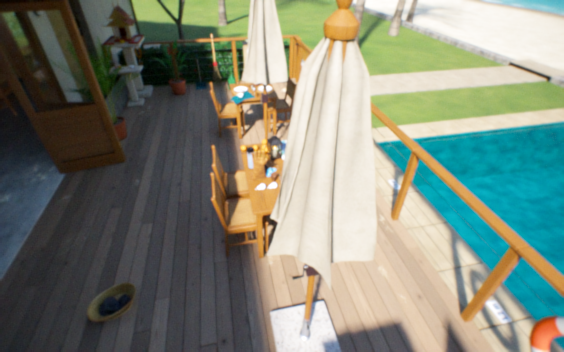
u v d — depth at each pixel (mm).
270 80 3846
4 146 5023
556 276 1881
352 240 1576
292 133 1415
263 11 3423
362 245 1581
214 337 2563
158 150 4944
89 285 2954
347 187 1401
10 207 3839
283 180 1614
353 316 2715
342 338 2561
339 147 1280
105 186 4188
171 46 6707
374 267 3136
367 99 1186
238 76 7457
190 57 7228
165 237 3451
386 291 2916
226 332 2597
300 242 1631
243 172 3730
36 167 4545
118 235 3472
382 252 3292
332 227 1525
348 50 1087
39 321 2666
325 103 1152
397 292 2908
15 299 2833
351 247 1596
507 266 2178
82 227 3569
